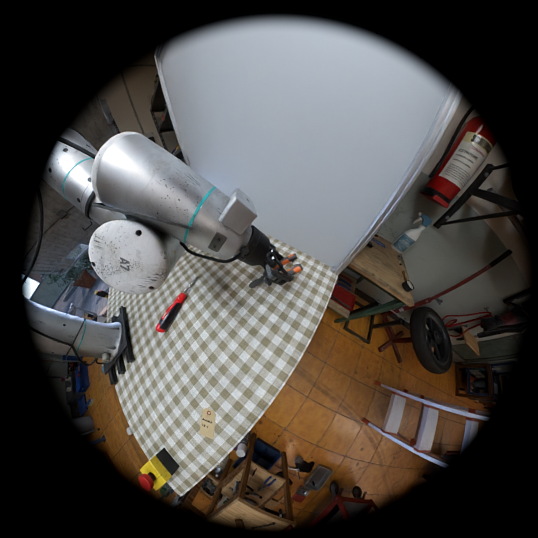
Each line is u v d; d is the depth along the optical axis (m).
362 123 0.076
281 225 0.403
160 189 0.055
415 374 0.479
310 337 0.252
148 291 0.086
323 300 0.316
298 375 0.652
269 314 0.287
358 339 0.800
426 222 0.272
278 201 0.327
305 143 0.156
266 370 0.203
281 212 0.356
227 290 0.324
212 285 0.331
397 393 0.331
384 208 0.153
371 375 0.589
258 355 0.223
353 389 0.545
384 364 0.624
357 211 0.206
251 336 0.250
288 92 0.077
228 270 0.371
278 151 0.198
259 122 0.149
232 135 0.201
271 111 0.120
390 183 0.121
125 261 0.057
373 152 0.103
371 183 0.145
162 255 0.085
